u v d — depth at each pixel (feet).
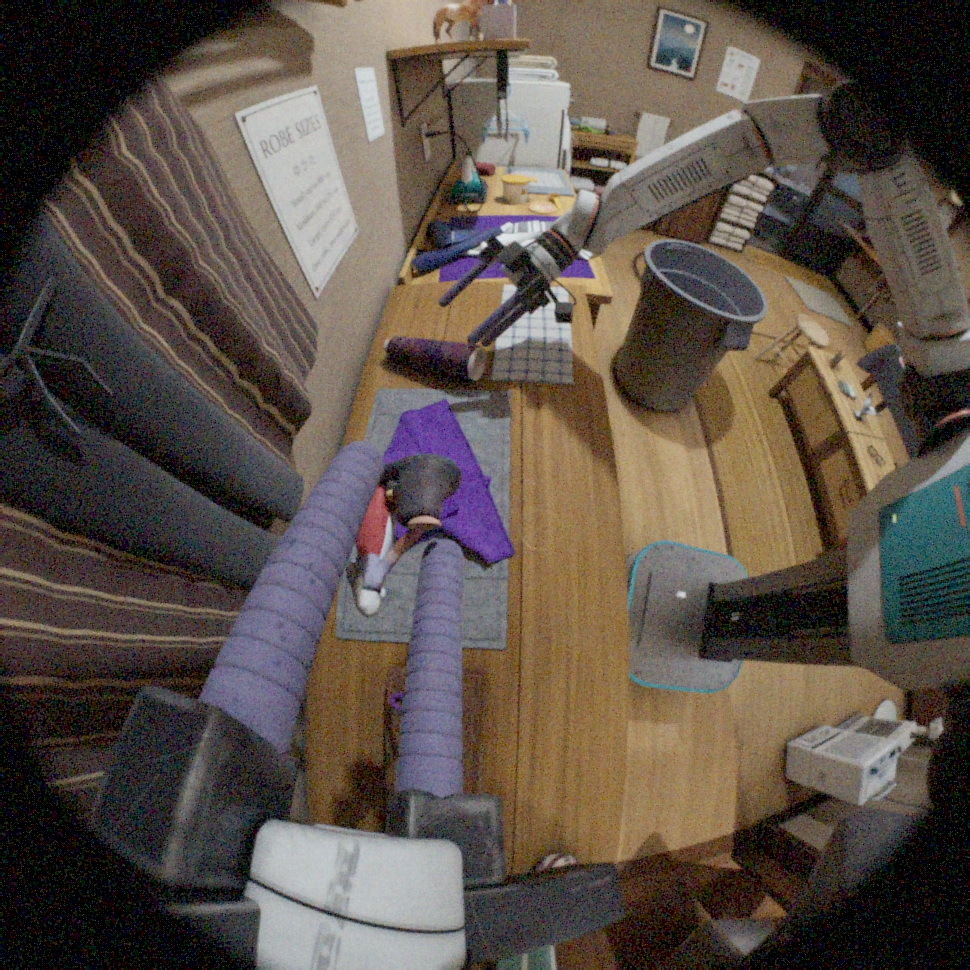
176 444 0.404
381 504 0.447
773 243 8.528
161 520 0.372
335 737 1.067
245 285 0.538
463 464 1.488
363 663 1.195
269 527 0.750
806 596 1.820
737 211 6.479
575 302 1.360
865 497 1.073
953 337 0.482
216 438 0.497
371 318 1.854
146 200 0.217
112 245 0.207
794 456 4.853
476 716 1.005
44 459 0.171
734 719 3.333
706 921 1.454
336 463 0.298
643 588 3.295
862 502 1.084
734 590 2.809
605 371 5.460
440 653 0.292
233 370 0.545
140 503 0.330
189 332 0.416
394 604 1.281
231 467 0.545
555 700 1.143
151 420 0.348
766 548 4.244
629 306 6.188
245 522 0.608
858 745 2.064
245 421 0.610
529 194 3.051
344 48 0.674
